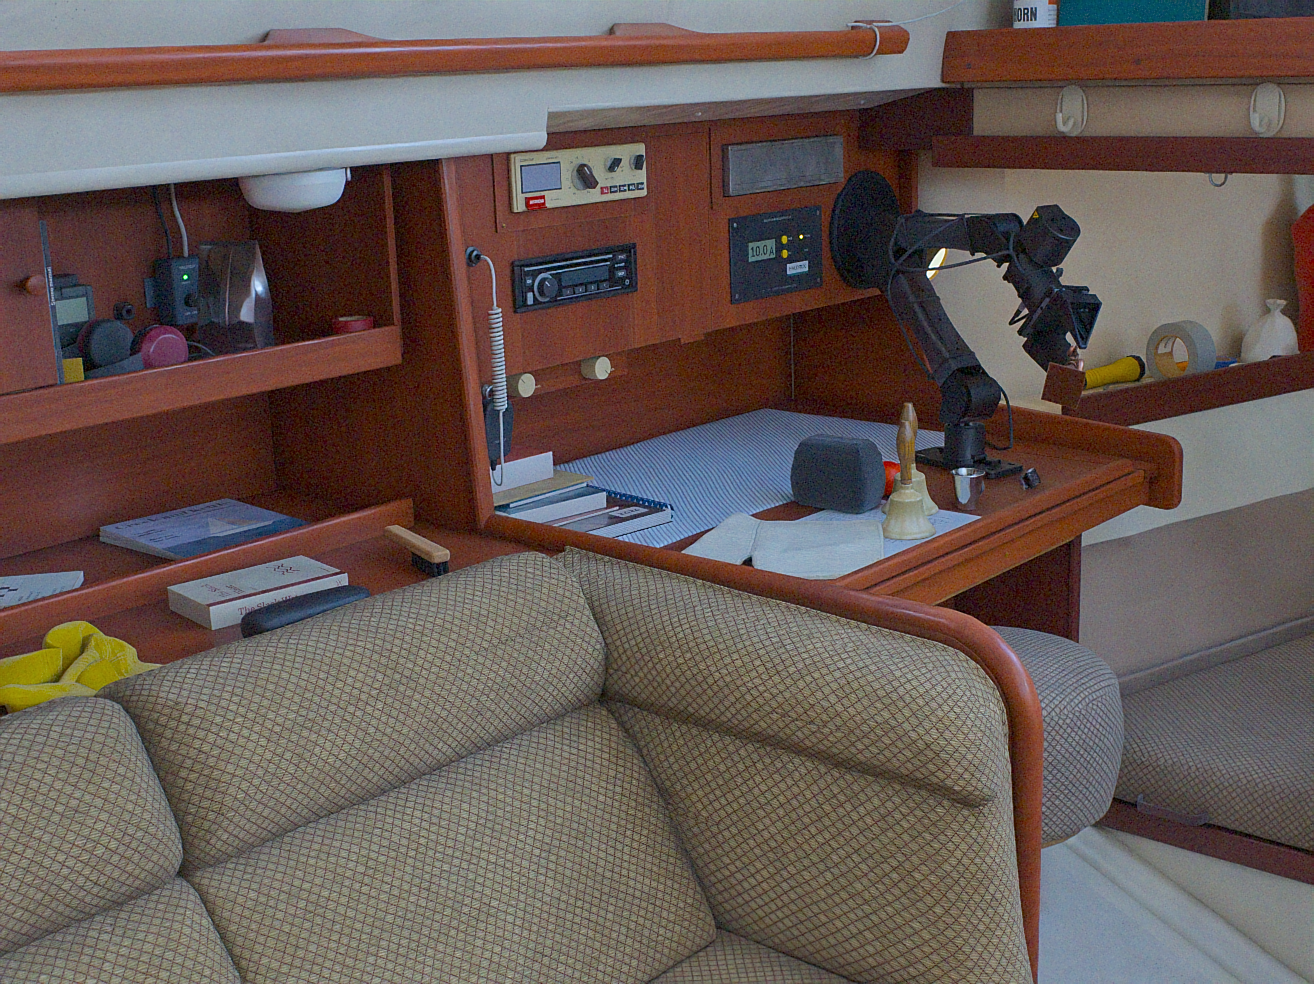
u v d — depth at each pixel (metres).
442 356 2.270
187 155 1.706
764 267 2.745
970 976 1.703
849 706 1.763
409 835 1.737
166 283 2.325
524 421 2.777
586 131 2.405
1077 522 2.552
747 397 3.211
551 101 2.066
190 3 1.652
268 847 1.656
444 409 2.290
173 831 1.567
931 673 1.748
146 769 1.571
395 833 1.730
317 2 1.763
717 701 1.873
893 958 1.747
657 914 1.850
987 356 3.070
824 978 1.812
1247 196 3.361
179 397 2.027
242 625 1.871
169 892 1.574
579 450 2.885
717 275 2.665
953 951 1.710
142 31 1.623
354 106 1.844
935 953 1.719
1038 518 2.429
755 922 1.872
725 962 1.846
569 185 2.372
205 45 1.624
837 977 1.813
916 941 1.730
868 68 2.541
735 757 1.889
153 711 1.604
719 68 2.283
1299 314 3.406
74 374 1.990
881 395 3.137
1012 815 1.764
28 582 2.105
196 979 1.527
